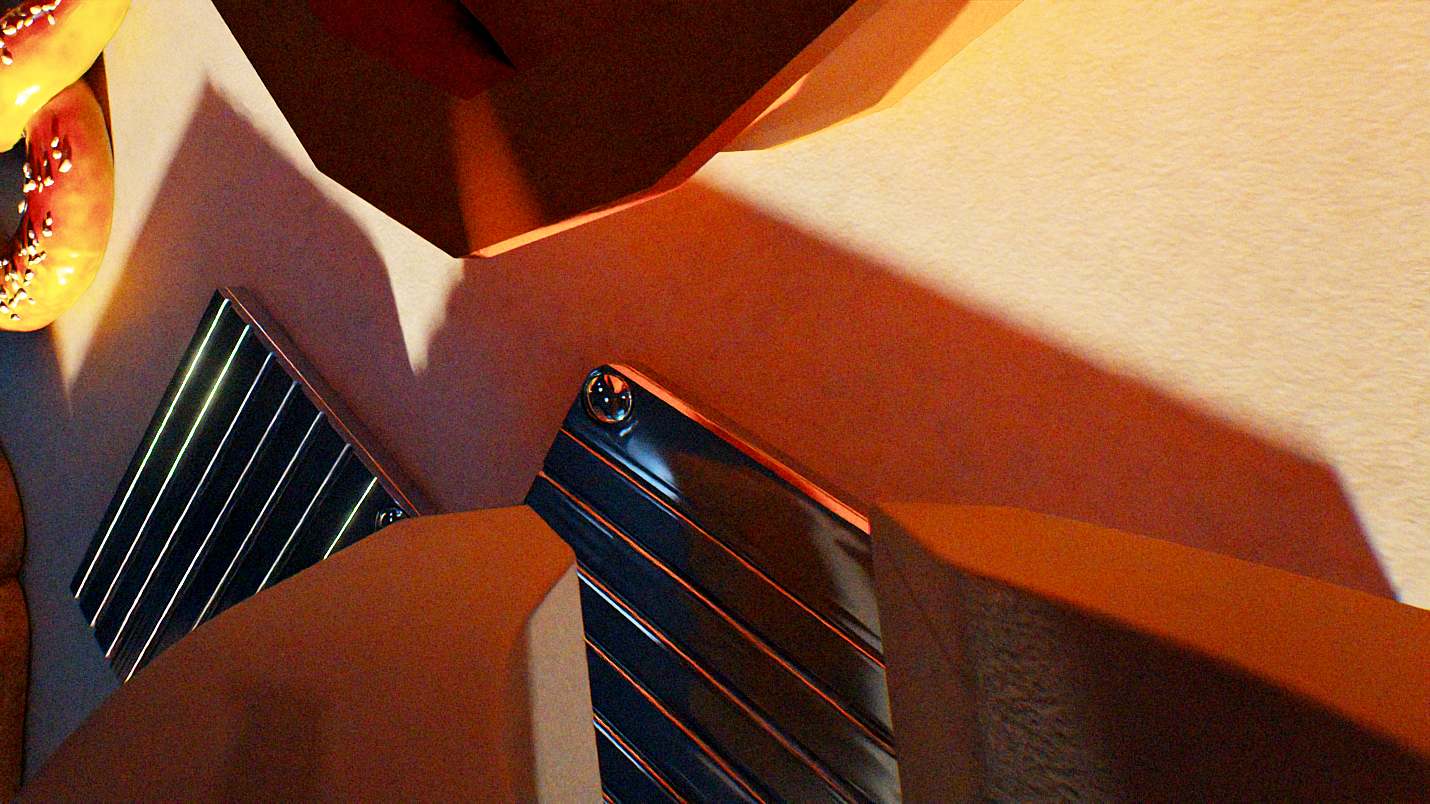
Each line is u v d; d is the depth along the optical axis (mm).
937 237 109
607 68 55
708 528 117
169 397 194
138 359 217
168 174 213
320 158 71
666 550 120
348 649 51
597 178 55
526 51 84
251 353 177
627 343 135
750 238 124
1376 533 87
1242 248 92
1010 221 104
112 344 225
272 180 189
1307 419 89
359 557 74
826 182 117
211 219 201
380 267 168
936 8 81
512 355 148
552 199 57
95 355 230
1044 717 54
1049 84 103
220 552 180
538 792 52
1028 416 103
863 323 114
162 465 194
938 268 109
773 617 111
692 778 117
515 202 59
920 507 78
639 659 122
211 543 184
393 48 74
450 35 87
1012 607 55
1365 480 87
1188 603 51
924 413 109
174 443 192
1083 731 51
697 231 128
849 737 105
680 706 118
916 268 110
